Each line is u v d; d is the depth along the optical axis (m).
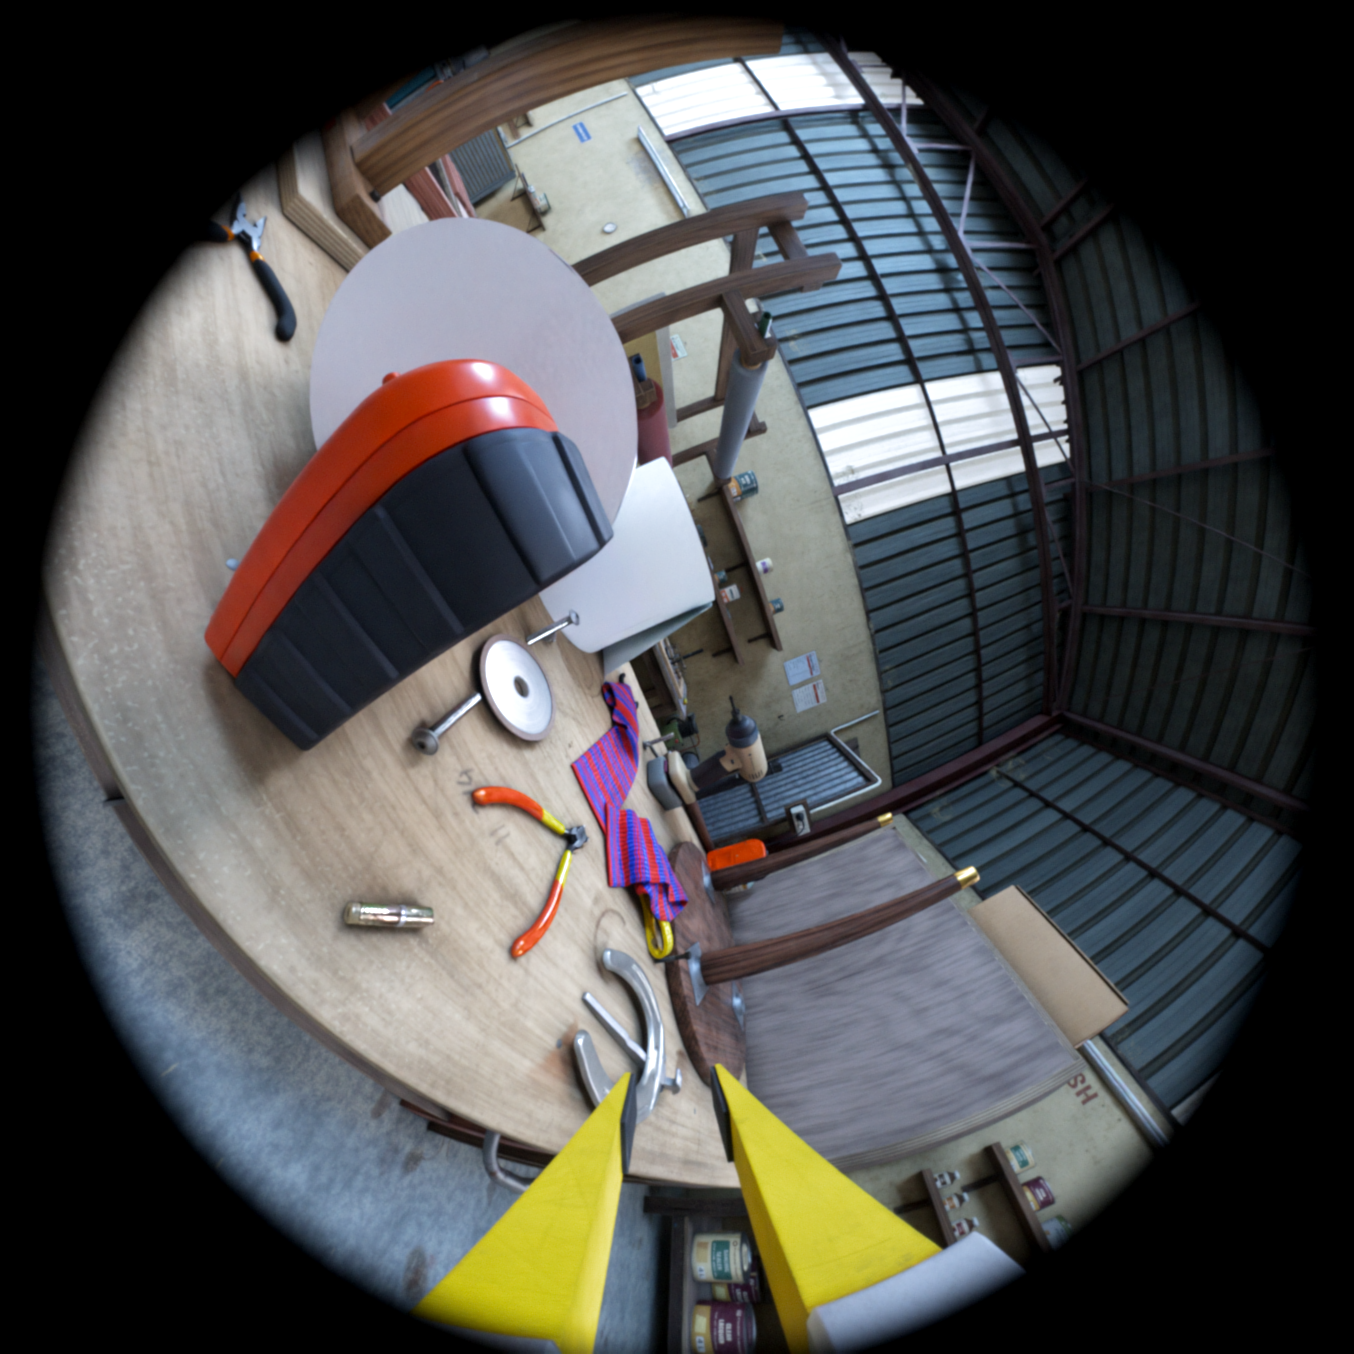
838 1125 0.280
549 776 0.262
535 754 0.254
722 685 2.514
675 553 0.345
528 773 0.236
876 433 1.956
